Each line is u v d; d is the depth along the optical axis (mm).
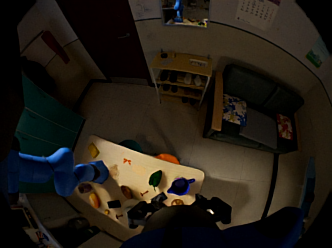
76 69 1568
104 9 587
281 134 800
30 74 635
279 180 844
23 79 442
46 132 937
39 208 483
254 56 719
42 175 198
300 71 472
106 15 664
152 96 1747
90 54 1269
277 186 833
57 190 265
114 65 1486
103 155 702
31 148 681
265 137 875
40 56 721
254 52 681
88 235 698
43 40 597
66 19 576
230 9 429
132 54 1221
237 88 954
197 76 1107
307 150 512
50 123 994
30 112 647
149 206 143
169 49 1042
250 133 918
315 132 427
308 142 520
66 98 1554
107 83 2027
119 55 1262
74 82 1635
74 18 611
